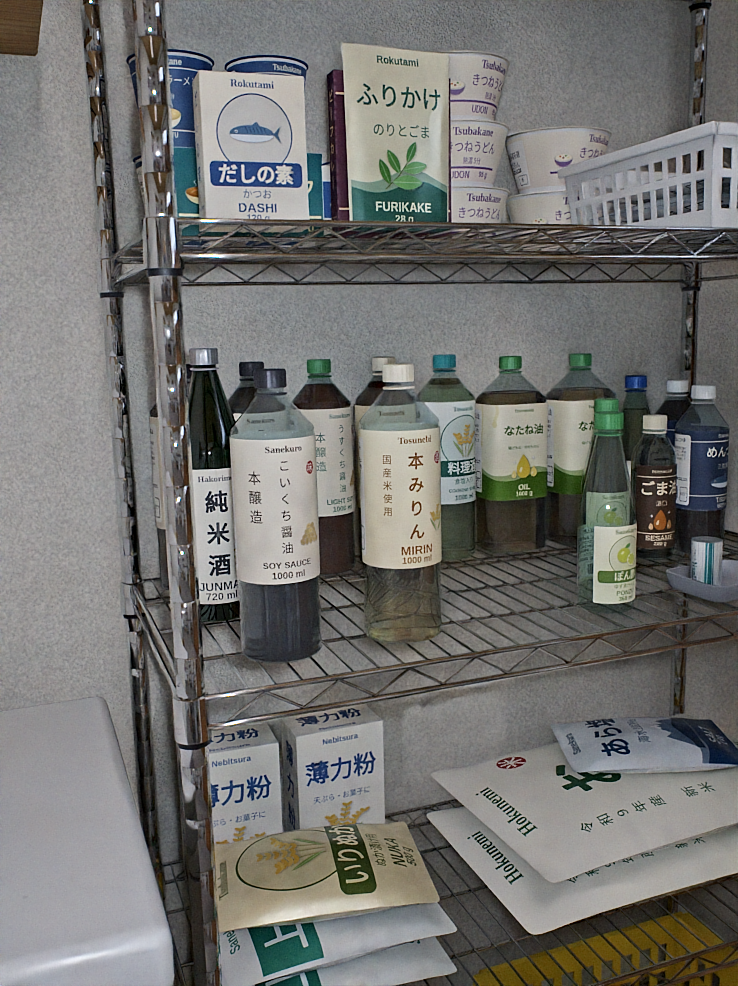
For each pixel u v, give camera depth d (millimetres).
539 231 864
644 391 1353
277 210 841
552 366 1411
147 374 1201
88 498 1198
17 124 1104
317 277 1261
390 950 1031
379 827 1109
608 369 1448
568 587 1483
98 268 1126
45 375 1157
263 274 1234
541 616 1473
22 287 1133
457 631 1422
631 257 902
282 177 838
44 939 673
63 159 1127
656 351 1474
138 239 870
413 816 1444
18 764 952
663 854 1174
